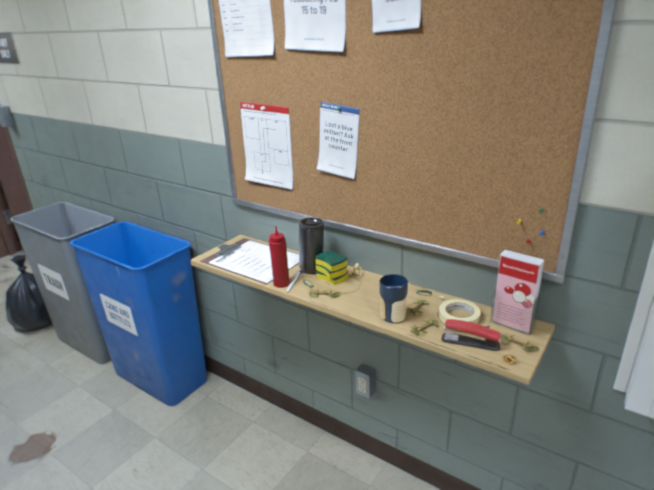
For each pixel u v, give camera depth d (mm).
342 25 1364
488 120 1235
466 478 1770
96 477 1966
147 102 2001
